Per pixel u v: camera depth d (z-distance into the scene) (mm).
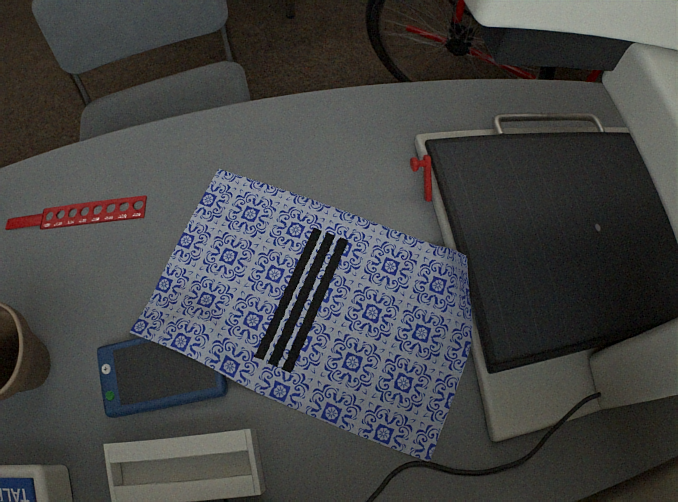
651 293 497
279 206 582
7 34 1743
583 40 278
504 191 535
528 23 246
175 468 479
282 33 1628
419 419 506
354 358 526
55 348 529
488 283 500
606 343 472
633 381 407
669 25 233
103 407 509
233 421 507
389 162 603
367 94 638
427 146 555
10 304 546
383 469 491
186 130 622
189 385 497
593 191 538
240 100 973
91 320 540
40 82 1601
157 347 509
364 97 637
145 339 513
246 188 589
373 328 536
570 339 481
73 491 477
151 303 542
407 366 523
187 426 504
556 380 496
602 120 637
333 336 534
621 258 510
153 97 979
